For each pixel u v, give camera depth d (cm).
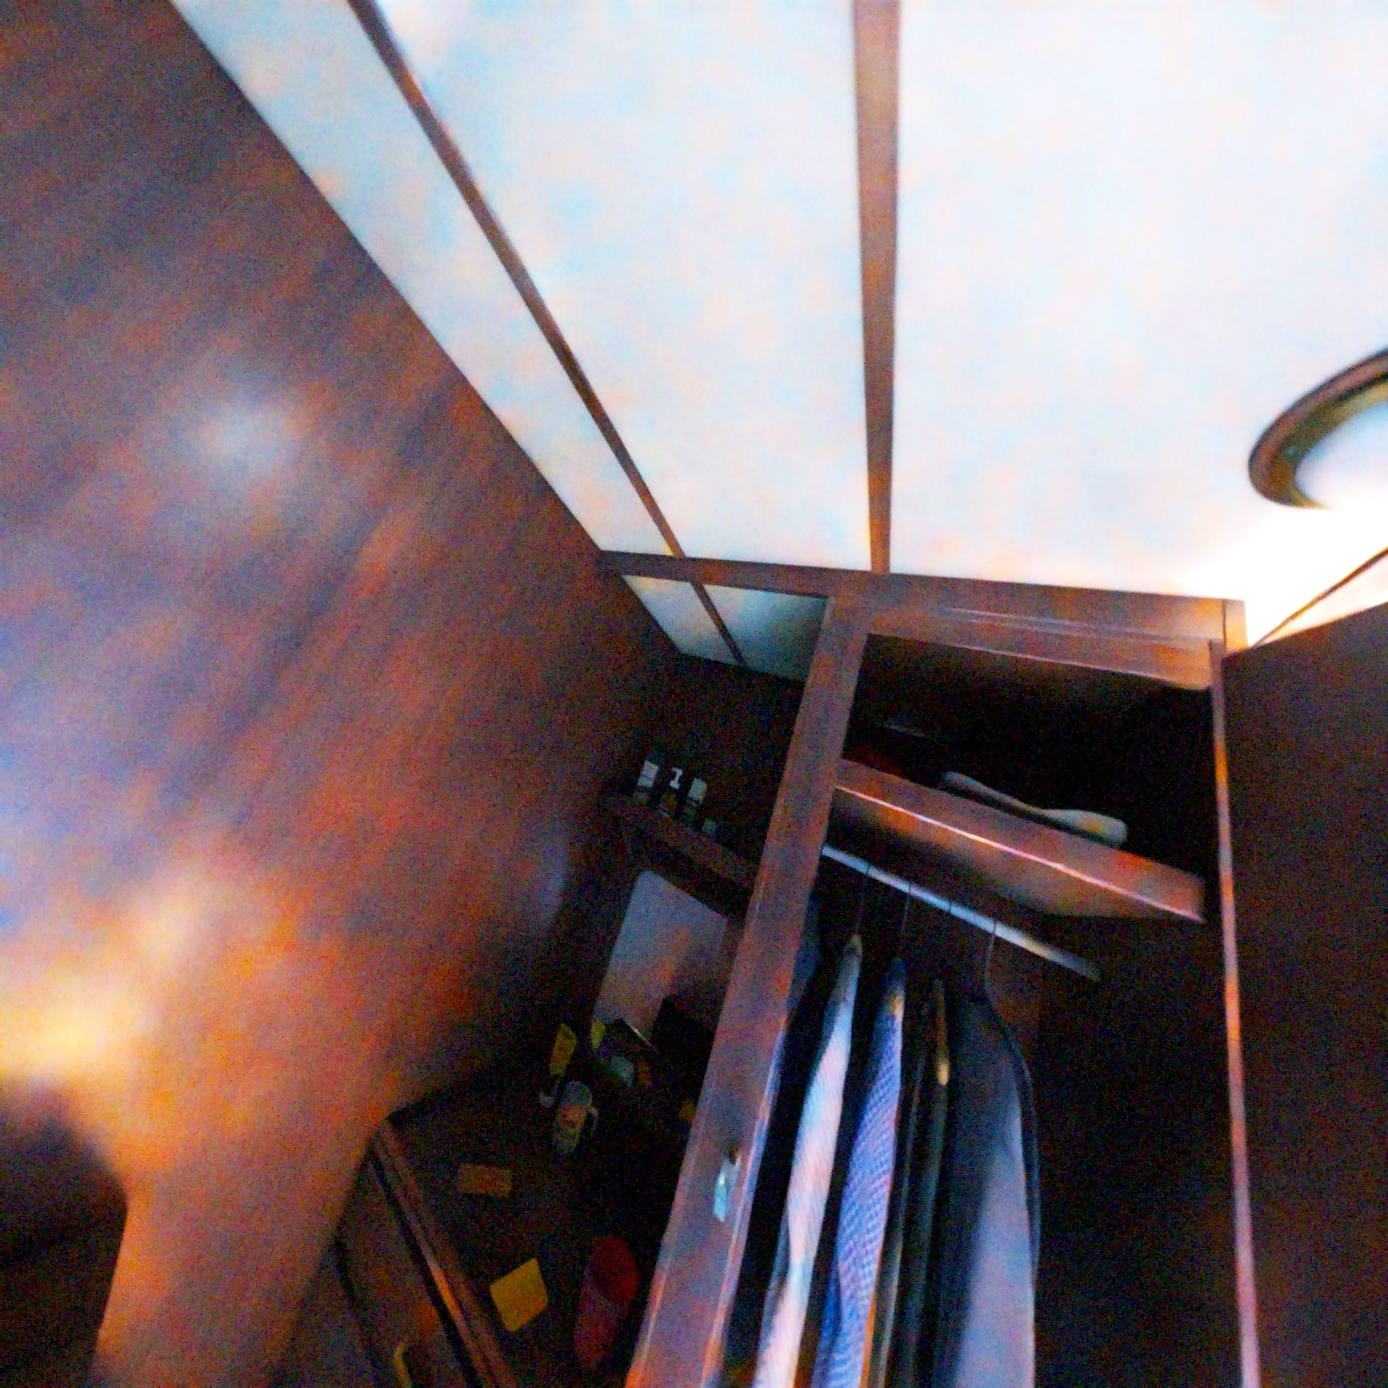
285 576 62.1
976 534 61.3
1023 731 88.7
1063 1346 57.6
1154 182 30.0
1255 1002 37.9
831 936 105.4
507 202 49.8
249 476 57.4
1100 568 57.5
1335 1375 28.6
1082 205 32.2
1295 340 33.4
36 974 48.6
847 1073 93.8
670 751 149.5
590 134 41.1
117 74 44.7
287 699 64.3
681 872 130.0
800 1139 54.3
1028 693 76.3
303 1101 74.3
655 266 48.9
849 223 38.6
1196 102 26.8
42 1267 49.9
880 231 37.6
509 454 90.0
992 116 30.5
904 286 40.8
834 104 33.1
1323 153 26.5
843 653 73.4
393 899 82.7
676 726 152.7
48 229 42.7
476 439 83.4
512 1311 69.1
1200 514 46.7
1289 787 39.7
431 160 49.4
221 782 59.4
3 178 40.4
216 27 47.1
